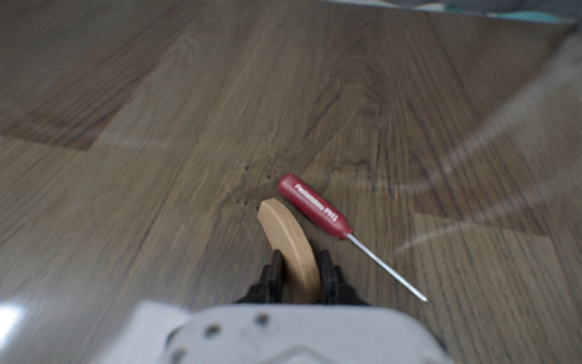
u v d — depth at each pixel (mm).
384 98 269
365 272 174
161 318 160
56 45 324
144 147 234
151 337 154
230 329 76
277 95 272
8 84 283
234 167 222
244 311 85
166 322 158
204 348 70
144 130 245
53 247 184
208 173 218
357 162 224
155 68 298
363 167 221
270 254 181
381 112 258
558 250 182
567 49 317
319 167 221
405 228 191
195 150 232
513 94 272
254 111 259
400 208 200
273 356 66
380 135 241
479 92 274
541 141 237
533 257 179
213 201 204
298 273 139
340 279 135
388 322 79
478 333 155
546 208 200
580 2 339
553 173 218
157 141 238
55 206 202
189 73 293
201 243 185
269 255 181
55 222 194
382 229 191
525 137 240
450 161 225
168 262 178
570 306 163
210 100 268
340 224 170
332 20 357
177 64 302
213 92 275
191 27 347
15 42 328
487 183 212
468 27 346
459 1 369
